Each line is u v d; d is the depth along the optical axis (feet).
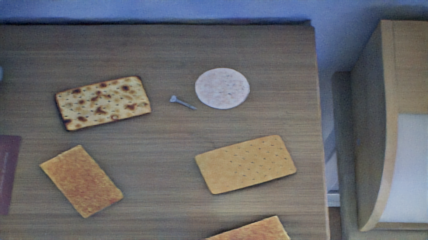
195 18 2.970
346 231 3.145
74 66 2.887
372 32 3.107
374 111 2.904
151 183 2.784
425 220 3.050
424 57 2.810
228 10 2.911
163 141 2.825
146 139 2.825
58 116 2.835
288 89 2.894
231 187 2.771
